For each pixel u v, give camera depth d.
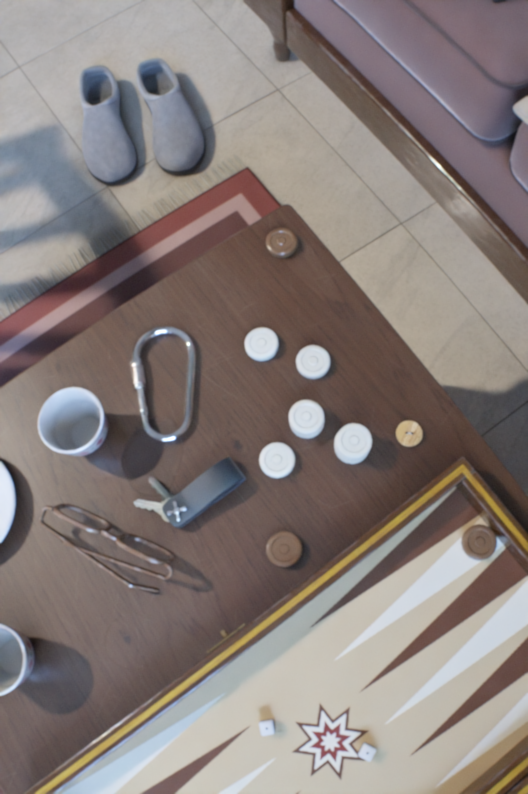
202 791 0.536
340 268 0.663
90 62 1.262
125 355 0.639
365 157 1.205
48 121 1.225
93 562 0.591
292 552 0.587
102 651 0.572
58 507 0.575
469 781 0.540
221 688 0.558
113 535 0.564
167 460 0.614
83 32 1.284
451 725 0.551
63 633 0.575
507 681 0.560
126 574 0.589
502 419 1.083
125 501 0.605
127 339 0.643
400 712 0.554
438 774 0.541
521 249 0.936
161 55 1.266
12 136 1.217
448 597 0.578
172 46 1.272
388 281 1.141
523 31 0.748
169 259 1.141
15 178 1.192
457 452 0.618
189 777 0.539
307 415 0.607
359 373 0.636
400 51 0.860
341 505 0.605
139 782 0.537
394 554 0.587
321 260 0.665
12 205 1.177
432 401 0.630
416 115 0.964
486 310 1.130
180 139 1.152
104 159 1.144
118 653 0.572
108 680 0.566
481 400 1.090
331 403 0.629
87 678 0.566
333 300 0.654
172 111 1.148
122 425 0.622
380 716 0.553
